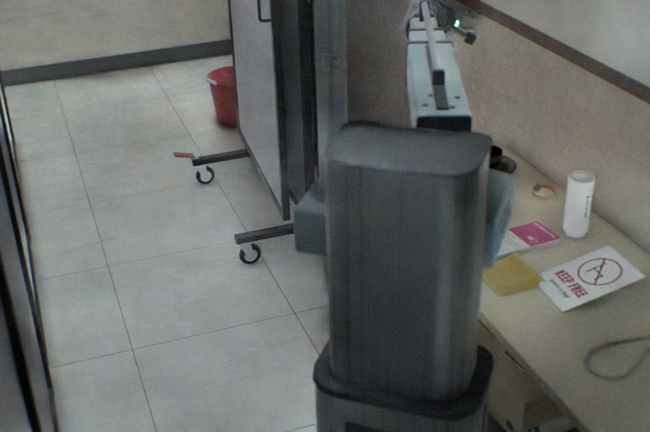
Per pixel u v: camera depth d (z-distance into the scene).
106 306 3.478
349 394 1.558
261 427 2.852
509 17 2.690
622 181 2.317
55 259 3.799
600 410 1.765
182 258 3.767
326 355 1.653
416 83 1.700
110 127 5.020
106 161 4.631
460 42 3.014
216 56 6.009
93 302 3.505
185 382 3.060
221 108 4.914
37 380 2.359
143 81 5.643
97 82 5.659
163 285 3.592
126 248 3.857
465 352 1.502
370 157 1.392
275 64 3.288
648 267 2.204
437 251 1.394
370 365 1.545
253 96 3.847
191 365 3.140
